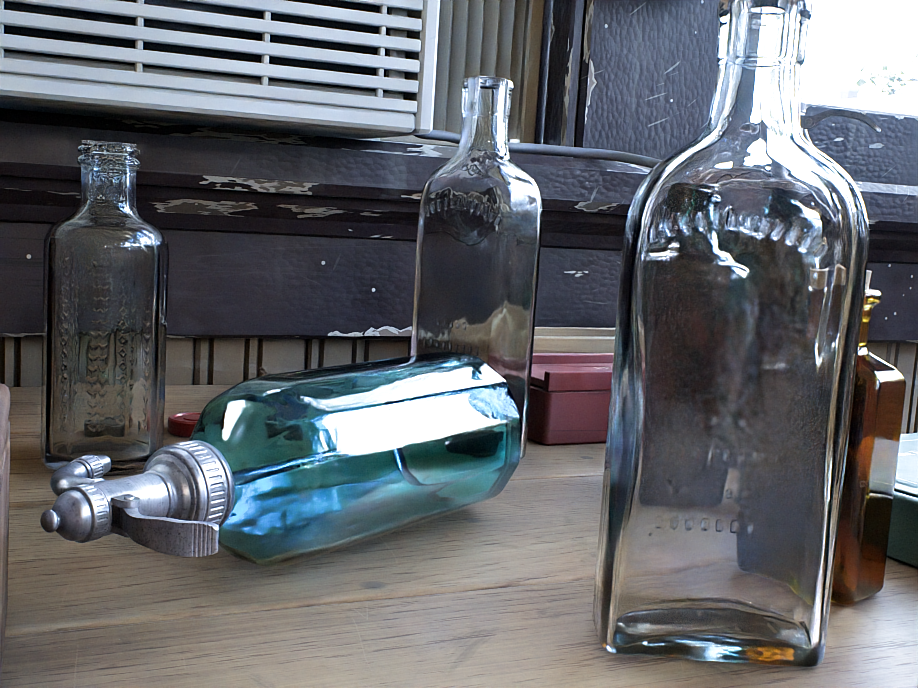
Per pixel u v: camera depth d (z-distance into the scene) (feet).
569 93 2.941
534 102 3.059
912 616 1.352
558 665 1.139
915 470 1.705
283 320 2.634
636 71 3.000
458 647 1.169
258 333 2.613
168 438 2.044
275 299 2.618
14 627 1.151
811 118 2.026
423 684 1.074
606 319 3.002
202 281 2.542
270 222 2.560
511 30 3.022
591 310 2.978
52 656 1.087
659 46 3.018
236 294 2.579
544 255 2.896
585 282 2.958
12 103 2.203
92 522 1.140
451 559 1.455
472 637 1.198
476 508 1.705
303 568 1.384
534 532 1.599
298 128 2.419
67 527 1.133
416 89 2.284
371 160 2.524
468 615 1.261
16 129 2.214
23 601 1.222
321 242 2.644
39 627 1.158
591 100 2.956
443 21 2.955
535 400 2.204
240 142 2.398
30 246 2.382
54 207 2.363
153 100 2.076
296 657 1.118
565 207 2.762
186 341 2.610
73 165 2.267
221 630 1.175
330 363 2.763
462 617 1.254
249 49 2.135
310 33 2.179
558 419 2.182
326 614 1.237
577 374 2.186
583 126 2.959
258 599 1.270
